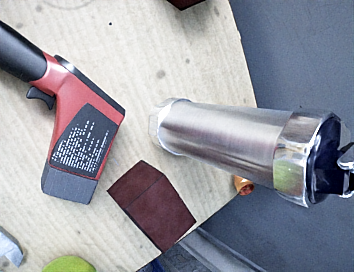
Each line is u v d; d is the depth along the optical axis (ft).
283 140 0.416
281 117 0.471
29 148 0.649
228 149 0.543
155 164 0.901
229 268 2.936
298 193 0.399
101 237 0.817
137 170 0.809
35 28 0.604
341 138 0.445
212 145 0.589
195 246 3.501
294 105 1.137
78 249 0.771
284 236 1.689
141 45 0.802
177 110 0.757
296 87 1.079
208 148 0.604
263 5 0.995
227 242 2.640
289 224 1.579
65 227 0.738
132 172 0.813
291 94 1.122
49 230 0.708
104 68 0.745
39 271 0.695
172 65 0.880
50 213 0.706
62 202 0.725
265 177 0.472
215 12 0.952
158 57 0.844
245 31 1.160
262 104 1.313
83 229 0.776
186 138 0.679
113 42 0.747
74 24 0.667
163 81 0.869
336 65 0.855
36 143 0.660
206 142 0.607
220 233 2.675
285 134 0.422
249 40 1.170
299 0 0.842
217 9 0.956
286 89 1.133
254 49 1.174
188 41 0.902
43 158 0.677
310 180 0.382
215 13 0.953
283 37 1.003
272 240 1.852
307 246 1.505
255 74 1.252
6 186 0.618
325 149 0.386
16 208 0.641
